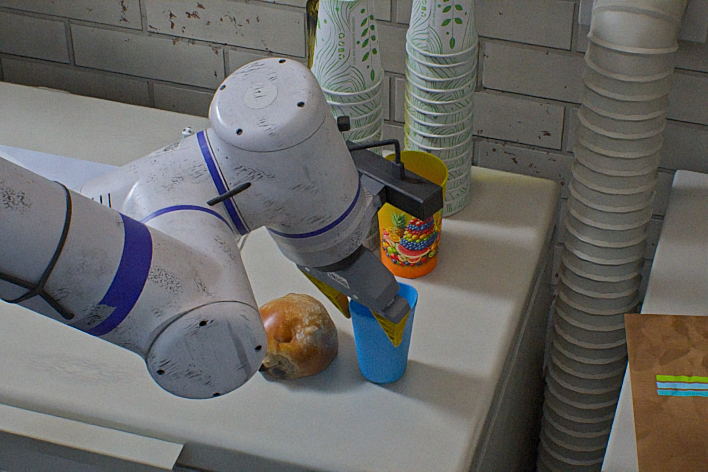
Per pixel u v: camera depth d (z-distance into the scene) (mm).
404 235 1828
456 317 1823
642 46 1804
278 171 1416
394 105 2126
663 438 1682
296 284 1866
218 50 2154
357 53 1732
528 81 2043
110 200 1433
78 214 1257
